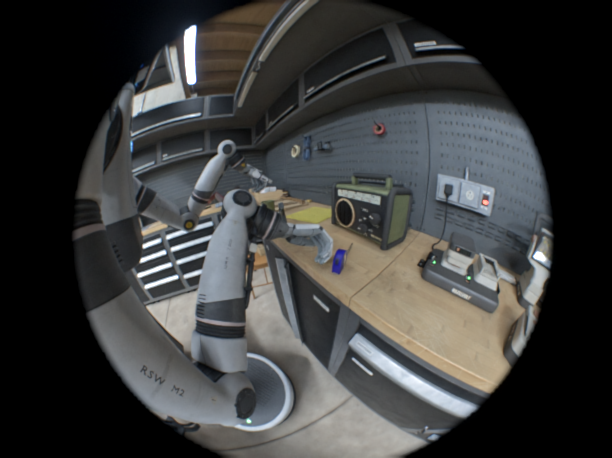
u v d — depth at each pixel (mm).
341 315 334
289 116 790
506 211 173
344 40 220
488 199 224
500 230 208
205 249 1321
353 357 343
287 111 791
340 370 472
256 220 237
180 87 626
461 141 259
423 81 211
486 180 226
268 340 933
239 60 541
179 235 1087
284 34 177
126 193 63
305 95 599
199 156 1254
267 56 316
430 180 441
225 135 1274
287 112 795
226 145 359
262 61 350
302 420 335
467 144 243
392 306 230
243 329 151
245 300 178
